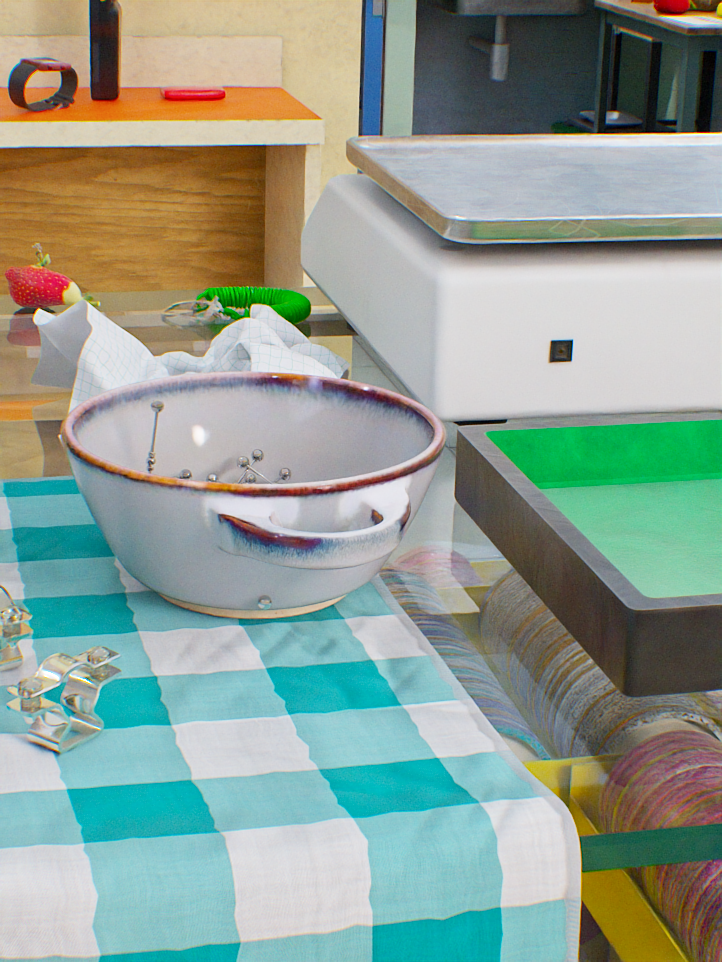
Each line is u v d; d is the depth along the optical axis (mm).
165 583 694
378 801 577
